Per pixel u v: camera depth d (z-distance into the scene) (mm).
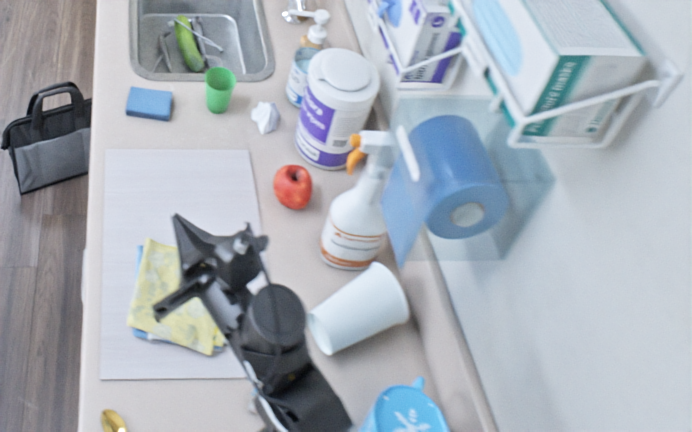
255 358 698
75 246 2161
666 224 611
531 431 805
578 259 726
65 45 2816
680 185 596
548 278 776
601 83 621
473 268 939
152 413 961
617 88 625
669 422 606
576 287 729
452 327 965
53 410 1813
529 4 646
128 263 1120
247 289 769
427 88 978
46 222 2218
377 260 1151
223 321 759
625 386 658
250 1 1652
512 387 844
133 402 970
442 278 1019
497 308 879
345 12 1452
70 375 1879
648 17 634
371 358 1032
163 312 775
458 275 980
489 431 869
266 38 1530
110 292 1083
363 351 1039
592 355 704
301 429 671
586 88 624
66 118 2258
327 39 1541
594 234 703
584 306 716
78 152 2304
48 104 2581
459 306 976
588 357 710
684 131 593
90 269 1113
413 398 875
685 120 592
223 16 1809
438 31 923
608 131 684
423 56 951
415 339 1057
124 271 1110
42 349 1926
